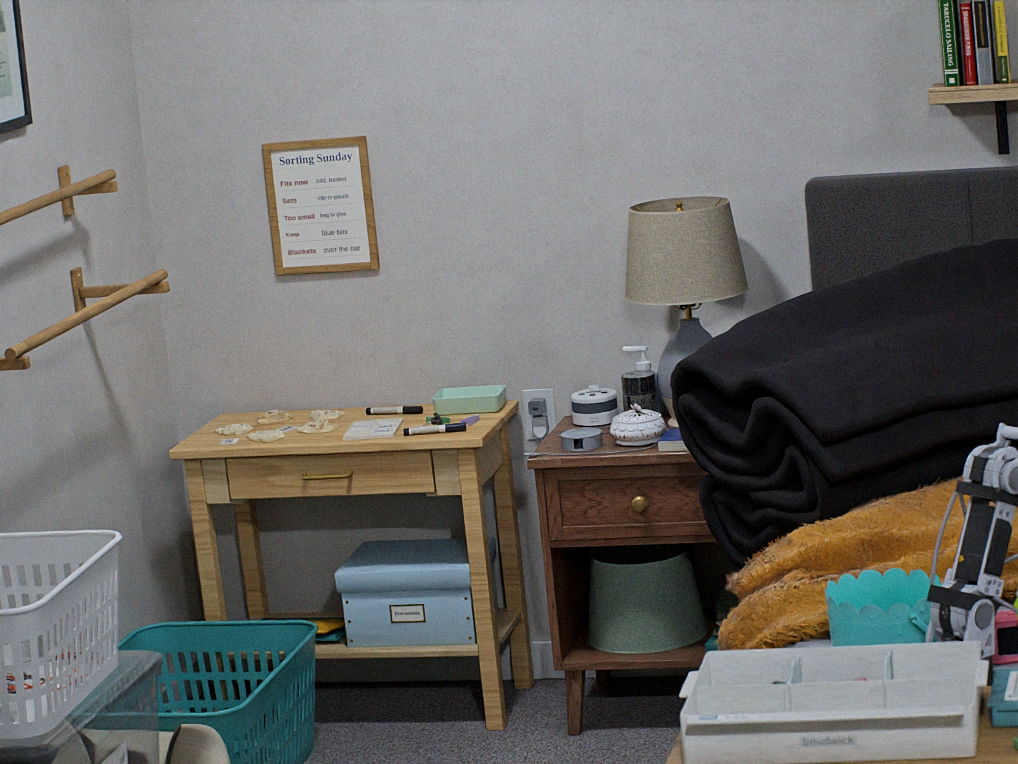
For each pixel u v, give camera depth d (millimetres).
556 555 5396
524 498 5751
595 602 5464
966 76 5180
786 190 5462
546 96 5532
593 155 5539
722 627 4162
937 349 4681
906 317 4866
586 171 5550
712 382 4746
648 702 5598
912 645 3275
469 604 5503
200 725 4888
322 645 5617
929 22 5312
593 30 5476
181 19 5675
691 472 5235
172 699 5604
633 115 5499
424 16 5551
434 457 5408
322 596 5914
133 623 5580
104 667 4243
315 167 5675
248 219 5747
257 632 5547
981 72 5153
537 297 5639
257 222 5743
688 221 5253
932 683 3153
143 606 5643
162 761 4929
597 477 5282
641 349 5538
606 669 5378
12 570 4378
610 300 5604
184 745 4894
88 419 5395
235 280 5786
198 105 5712
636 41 5461
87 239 5430
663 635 5406
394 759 5393
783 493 4626
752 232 5500
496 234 5627
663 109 5482
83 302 5366
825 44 5372
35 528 5100
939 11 5147
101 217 5511
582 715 5445
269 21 5631
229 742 4988
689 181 5505
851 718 3029
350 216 5683
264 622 5538
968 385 4602
